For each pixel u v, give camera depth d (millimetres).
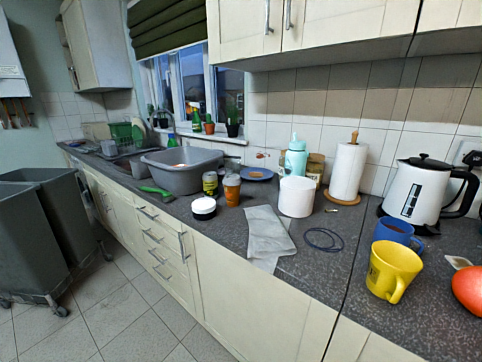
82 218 1381
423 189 539
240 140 1152
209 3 686
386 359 391
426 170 527
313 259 495
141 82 1805
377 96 709
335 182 762
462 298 332
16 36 1659
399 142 710
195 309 998
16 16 1626
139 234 1192
